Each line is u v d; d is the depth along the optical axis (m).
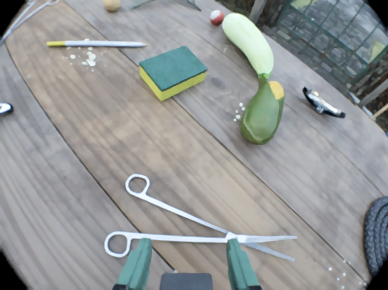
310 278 0.244
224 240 0.245
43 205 0.224
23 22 0.365
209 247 0.242
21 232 0.204
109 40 0.378
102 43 0.359
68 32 0.369
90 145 0.272
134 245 0.227
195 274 0.113
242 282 0.143
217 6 0.520
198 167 0.289
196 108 0.338
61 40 0.355
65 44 0.343
